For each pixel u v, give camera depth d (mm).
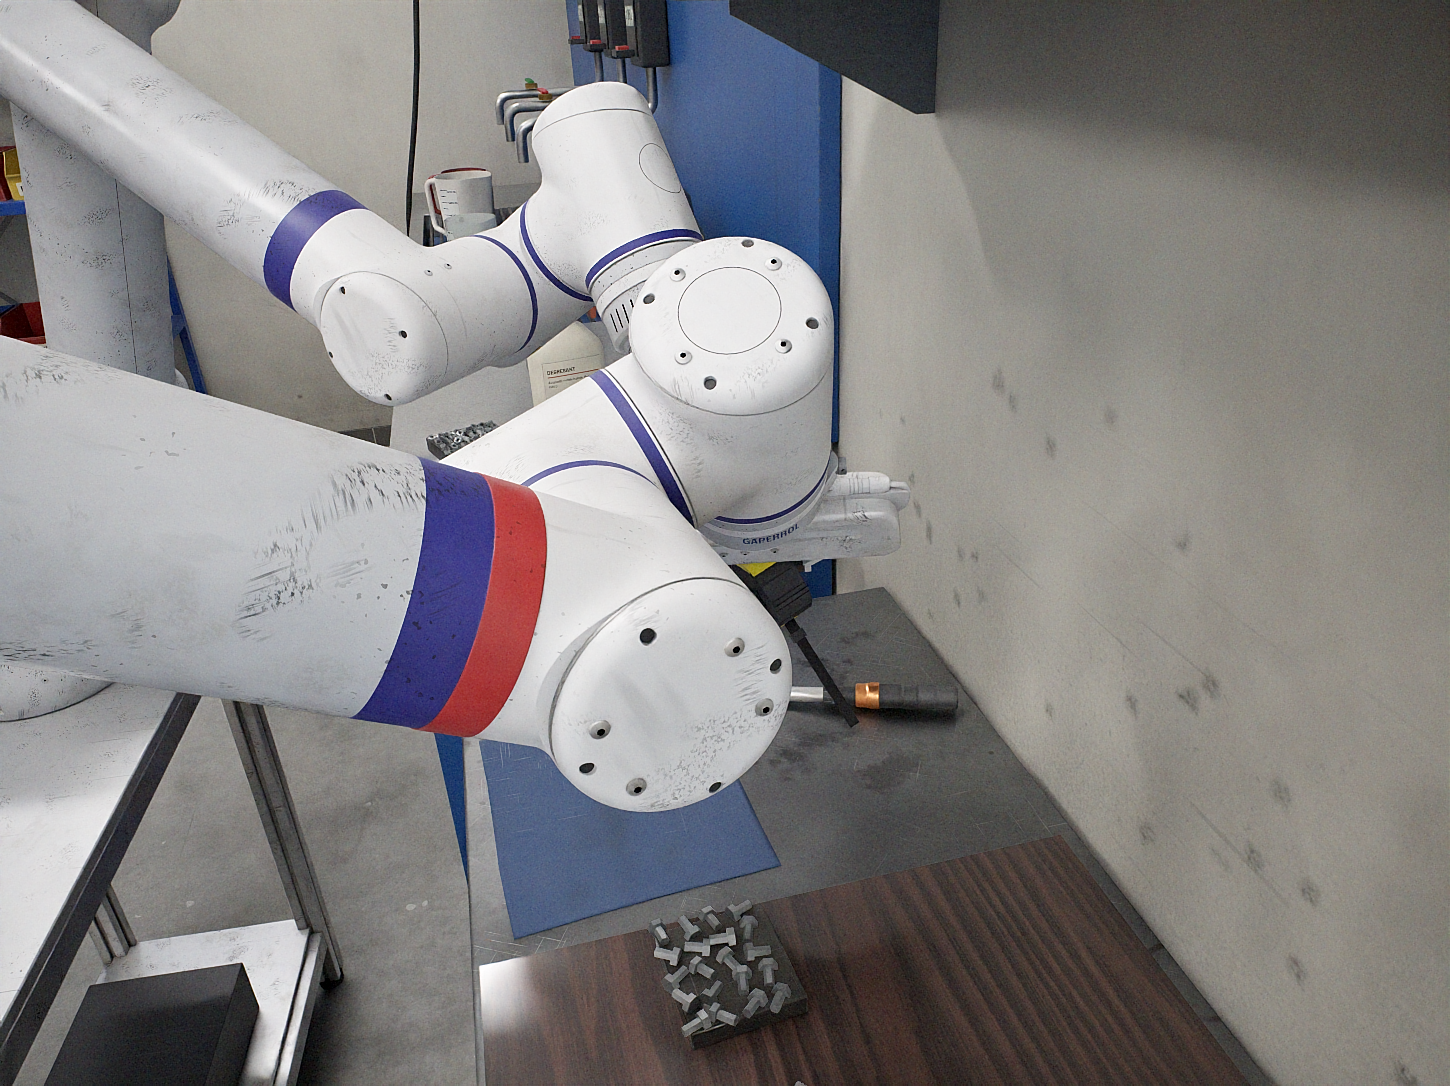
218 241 793
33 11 813
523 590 360
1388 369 553
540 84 3569
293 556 320
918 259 1112
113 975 1657
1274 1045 733
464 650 352
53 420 293
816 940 848
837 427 1452
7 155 2985
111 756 1155
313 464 335
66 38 806
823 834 955
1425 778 571
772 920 868
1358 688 607
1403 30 514
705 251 510
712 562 409
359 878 2022
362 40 3384
